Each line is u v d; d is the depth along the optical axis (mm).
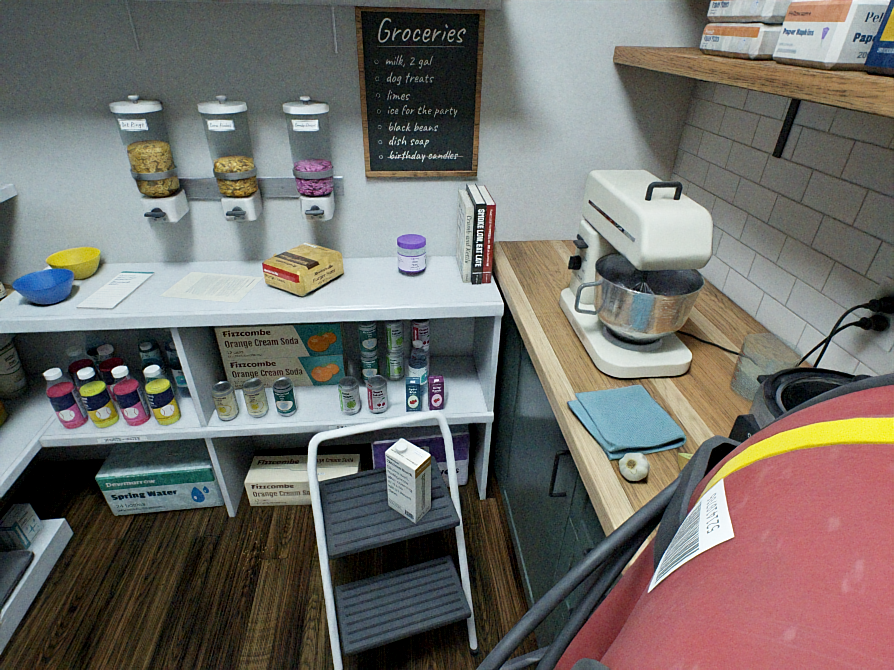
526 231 1737
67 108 1403
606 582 195
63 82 1370
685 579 93
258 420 1641
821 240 1102
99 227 1582
